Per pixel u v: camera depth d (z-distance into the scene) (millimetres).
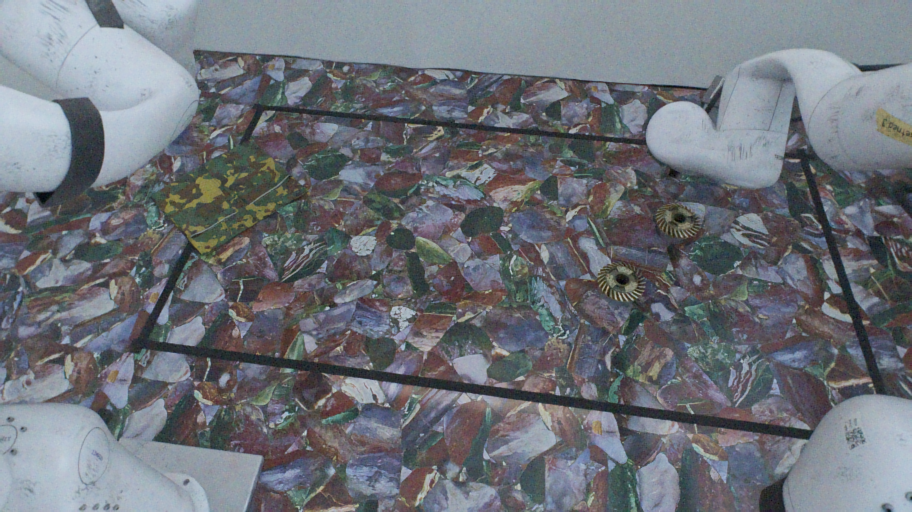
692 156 683
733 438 812
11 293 958
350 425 825
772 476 782
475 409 838
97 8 437
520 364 879
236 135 1175
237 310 937
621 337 905
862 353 887
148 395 853
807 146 1148
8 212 1059
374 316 929
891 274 971
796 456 797
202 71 1296
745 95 649
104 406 844
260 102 1234
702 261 988
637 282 925
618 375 868
